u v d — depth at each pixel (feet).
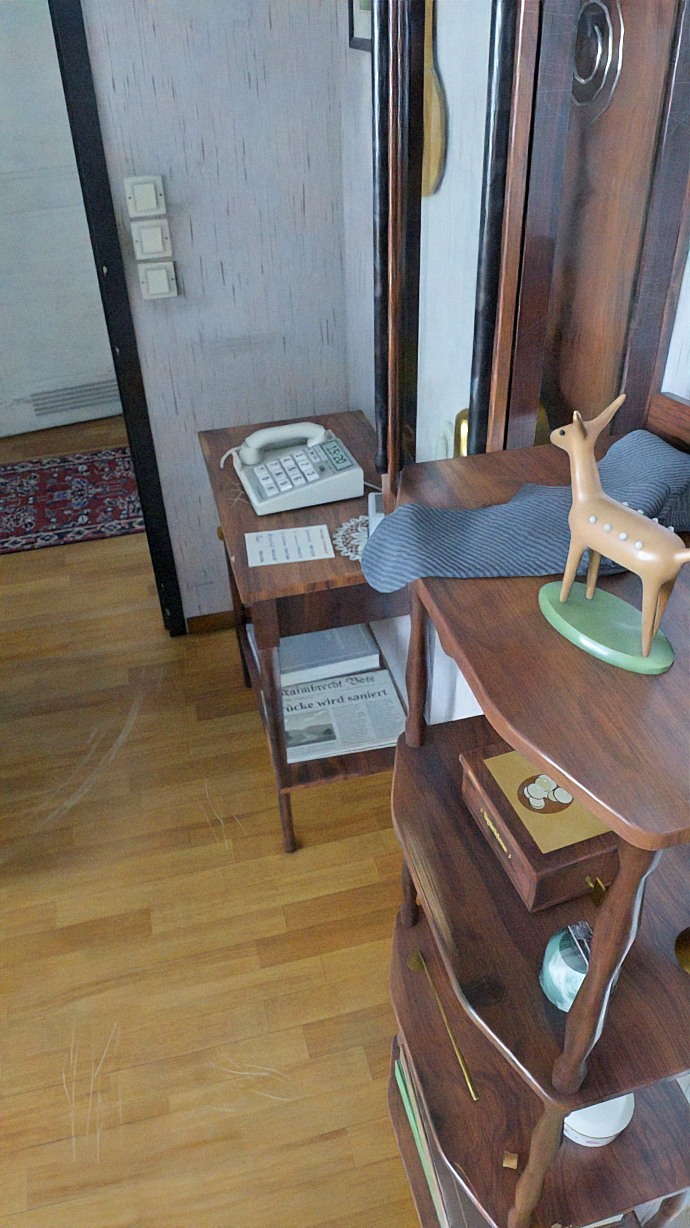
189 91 5.575
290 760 5.879
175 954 5.530
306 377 7.001
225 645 8.053
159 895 5.892
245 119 5.762
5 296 10.756
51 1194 4.396
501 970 2.423
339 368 7.027
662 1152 3.055
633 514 1.690
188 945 5.581
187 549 7.680
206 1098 4.796
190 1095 4.811
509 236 2.344
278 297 6.554
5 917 5.766
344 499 5.354
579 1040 1.956
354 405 7.053
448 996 3.576
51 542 9.541
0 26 9.131
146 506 7.283
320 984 5.345
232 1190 4.409
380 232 3.369
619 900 1.629
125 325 6.349
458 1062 3.352
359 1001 5.248
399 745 3.138
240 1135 4.632
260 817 6.421
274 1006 5.234
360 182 5.738
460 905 2.597
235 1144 4.595
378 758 5.903
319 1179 4.445
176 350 6.596
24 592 8.819
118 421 12.099
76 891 5.928
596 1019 1.894
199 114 5.673
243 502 5.356
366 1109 4.731
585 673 1.768
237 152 5.874
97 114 5.487
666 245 2.475
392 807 2.911
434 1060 3.362
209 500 7.445
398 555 2.128
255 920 5.722
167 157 5.781
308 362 6.929
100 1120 4.703
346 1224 4.270
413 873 2.702
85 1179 4.456
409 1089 4.203
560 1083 2.116
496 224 2.343
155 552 7.571
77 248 10.771
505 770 2.725
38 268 10.723
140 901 5.856
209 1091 4.827
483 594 1.995
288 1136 4.624
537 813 2.584
